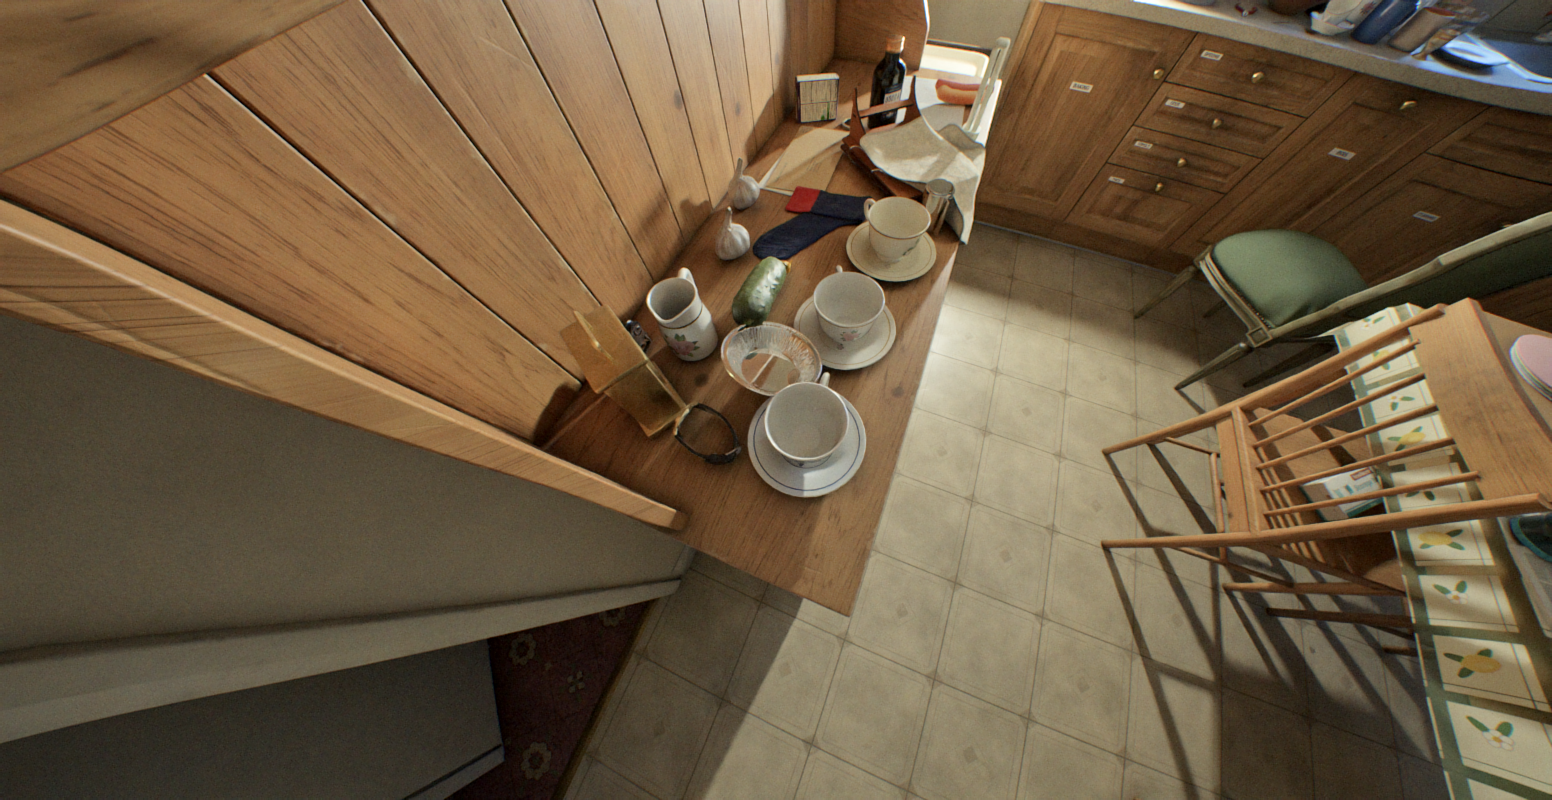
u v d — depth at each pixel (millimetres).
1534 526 418
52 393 138
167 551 185
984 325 1534
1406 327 541
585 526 595
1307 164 1066
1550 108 734
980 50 1158
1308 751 874
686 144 466
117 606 171
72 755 373
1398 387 537
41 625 150
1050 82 1191
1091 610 1063
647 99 381
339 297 211
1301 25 846
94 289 63
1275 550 722
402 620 333
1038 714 959
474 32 224
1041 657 1018
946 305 1587
